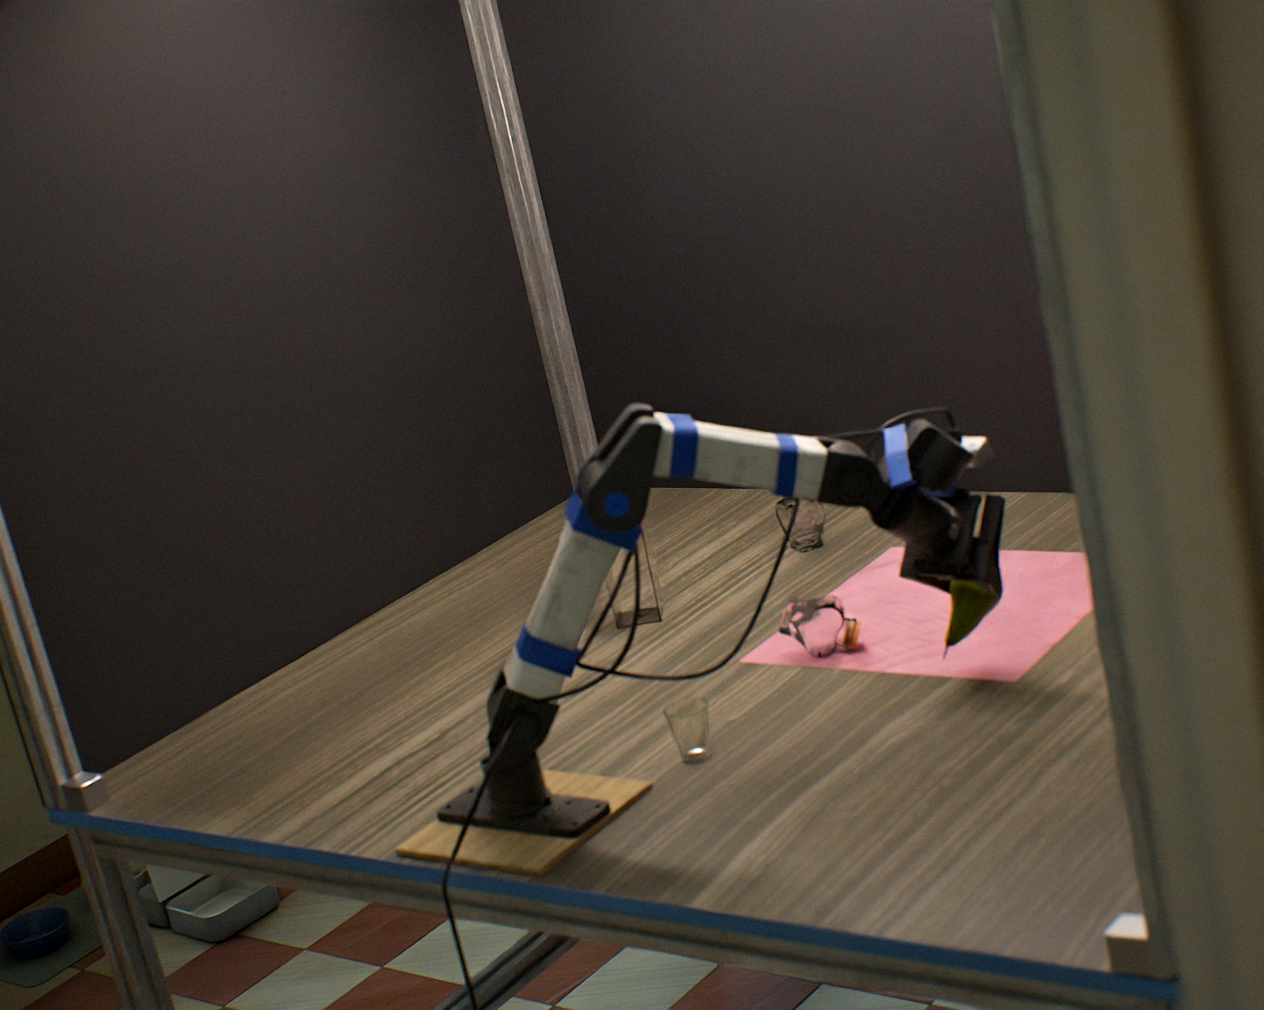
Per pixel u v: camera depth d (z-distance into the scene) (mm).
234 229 2999
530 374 3482
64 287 2780
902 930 2032
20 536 2733
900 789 2309
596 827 2364
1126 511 832
